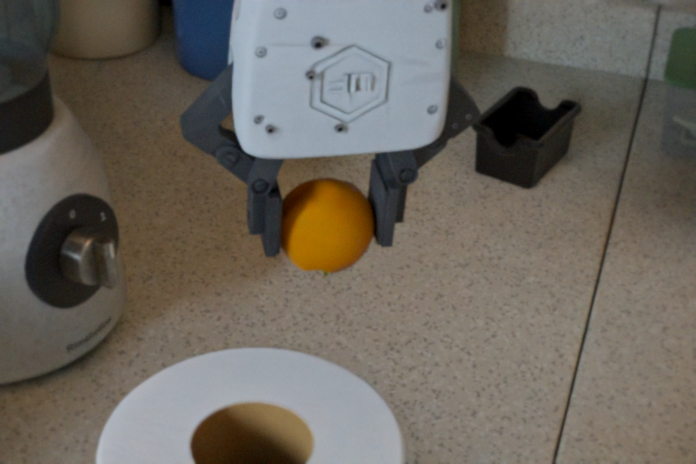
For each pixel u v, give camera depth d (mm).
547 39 1132
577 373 767
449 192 946
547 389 750
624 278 853
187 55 1095
